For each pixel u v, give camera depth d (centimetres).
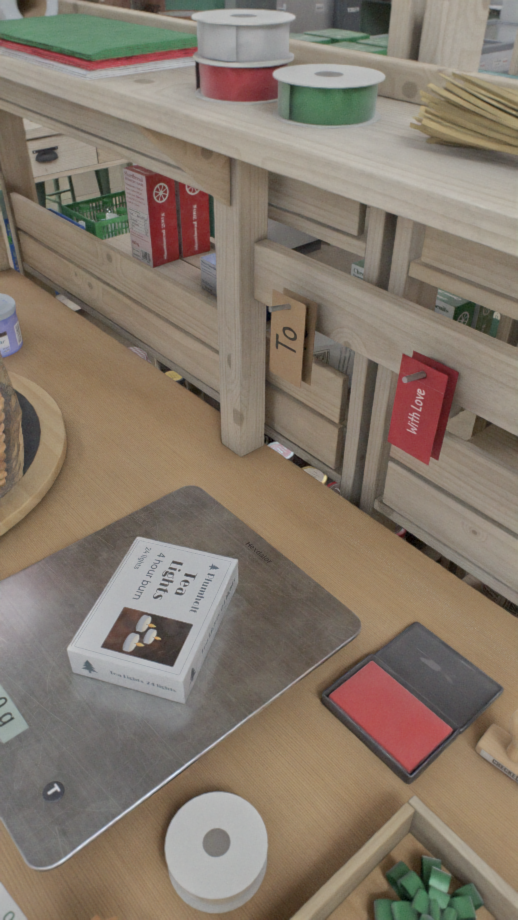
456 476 78.2
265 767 62.9
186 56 69.9
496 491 74.6
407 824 56.2
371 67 59.6
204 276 137.4
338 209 75.3
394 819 55.0
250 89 57.1
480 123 43.6
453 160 45.6
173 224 145.7
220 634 70.5
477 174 43.3
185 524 82.8
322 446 94.9
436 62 60.0
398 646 72.8
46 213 130.4
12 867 56.2
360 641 73.6
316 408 92.4
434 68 55.5
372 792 61.2
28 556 82.8
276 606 73.3
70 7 89.3
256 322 86.6
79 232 123.4
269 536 85.6
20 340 120.3
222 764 63.1
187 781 61.8
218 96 58.0
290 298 73.9
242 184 74.9
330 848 57.6
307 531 86.4
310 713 67.1
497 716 67.0
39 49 69.8
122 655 64.1
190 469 95.6
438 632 74.6
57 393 109.9
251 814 56.8
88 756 60.4
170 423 103.9
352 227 74.8
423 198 41.7
